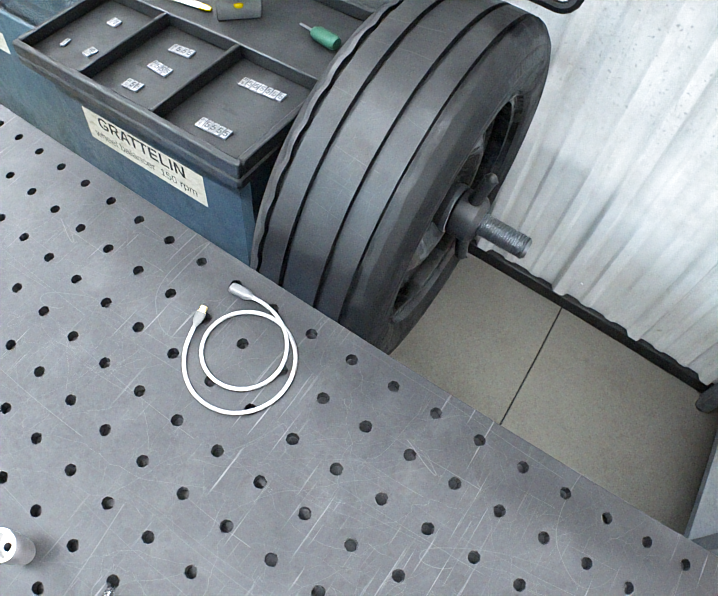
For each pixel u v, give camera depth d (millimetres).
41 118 1336
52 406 519
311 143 621
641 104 1092
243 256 981
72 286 589
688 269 1317
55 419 513
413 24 632
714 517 1188
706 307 1365
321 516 497
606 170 1271
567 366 1587
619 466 1445
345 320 692
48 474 485
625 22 985
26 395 521
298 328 592
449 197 858
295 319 597
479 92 601
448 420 557
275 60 842
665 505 1396
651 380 1589
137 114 767
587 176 1310
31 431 503
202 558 466
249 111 815
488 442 549
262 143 747
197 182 878
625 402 1545
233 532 481
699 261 1271
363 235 622
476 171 953
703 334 1443
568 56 1098
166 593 447
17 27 1055
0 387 521
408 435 545
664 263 1352
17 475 480
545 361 1588
